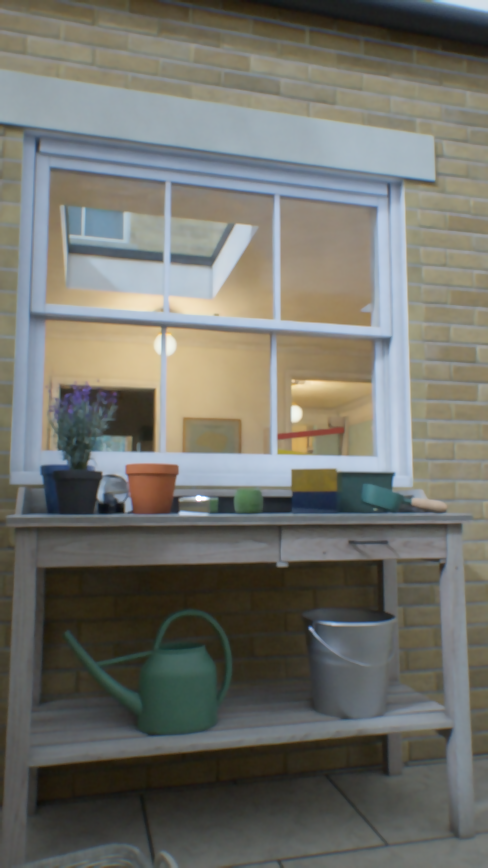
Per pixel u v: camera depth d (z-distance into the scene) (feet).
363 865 5.287
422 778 6.953
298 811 6.198
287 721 5.779
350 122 8.119
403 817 6.088
